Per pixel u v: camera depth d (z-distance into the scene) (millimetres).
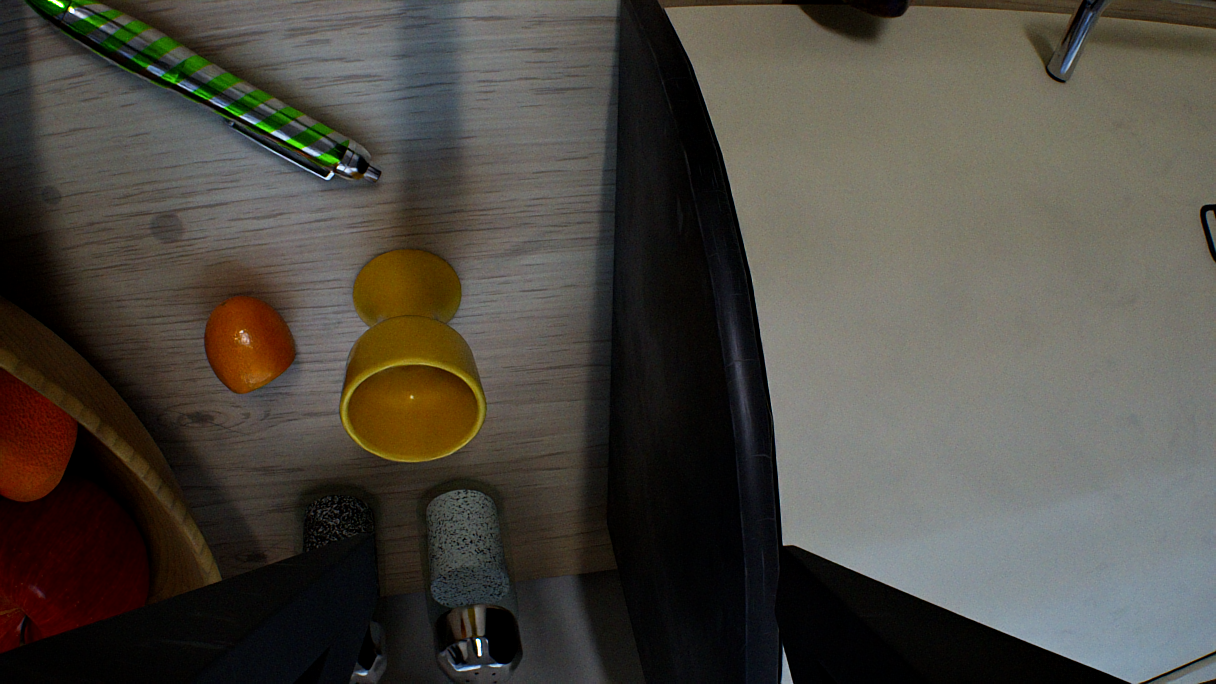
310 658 97
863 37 267
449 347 290
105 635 75
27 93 250
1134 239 241
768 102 244
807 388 220
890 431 223
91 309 311
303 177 296
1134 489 238
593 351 374
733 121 240
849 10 278
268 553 421
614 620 477
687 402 252
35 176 270
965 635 86
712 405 226
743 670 223
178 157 280
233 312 304
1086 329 234
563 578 495
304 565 103
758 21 269
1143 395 236
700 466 245
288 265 318
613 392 378
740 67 251
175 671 71
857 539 223
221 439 367
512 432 396
